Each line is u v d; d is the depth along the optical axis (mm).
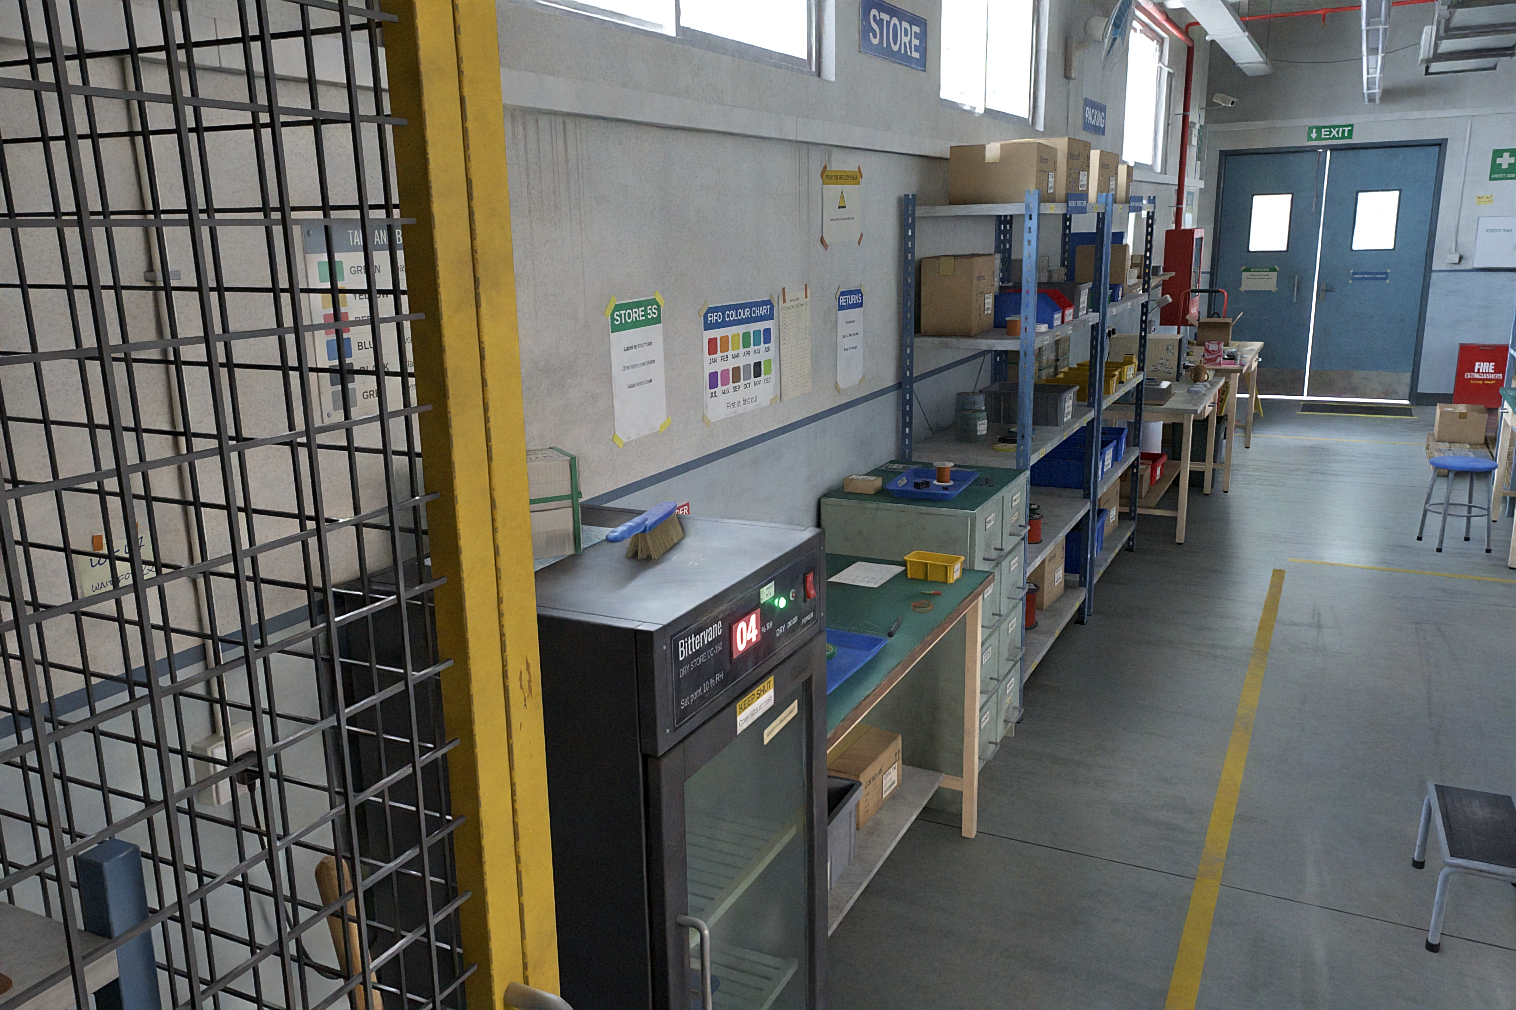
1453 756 3937
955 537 3417
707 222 2859
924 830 3513
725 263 2958
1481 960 2883
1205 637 5061
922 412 4455
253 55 1622
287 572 1798
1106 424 7966
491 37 663
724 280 2961
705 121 2729
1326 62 9872
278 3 1700
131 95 486
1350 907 3101
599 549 1961
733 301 3014
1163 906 3113
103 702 1549
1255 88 10844
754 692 1853
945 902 3145
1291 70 10690
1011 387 4923
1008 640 3870
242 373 1695
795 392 3397
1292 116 10761
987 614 3599
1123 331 8236
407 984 1934
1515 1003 2730
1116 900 3143
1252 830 3486
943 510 3412
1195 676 4639
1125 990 2783
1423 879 3226
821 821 2160
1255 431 9740
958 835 3482
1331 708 4324
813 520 3605
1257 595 5599
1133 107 8720
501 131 677
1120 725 4208
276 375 1748
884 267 3961
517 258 2224
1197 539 6574
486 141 666
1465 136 10230
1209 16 7416
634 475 2660
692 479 2902
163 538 1605
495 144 673
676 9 2769
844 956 2925
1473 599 5489
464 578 678
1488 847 2900
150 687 515
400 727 1814
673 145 2689
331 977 1882
